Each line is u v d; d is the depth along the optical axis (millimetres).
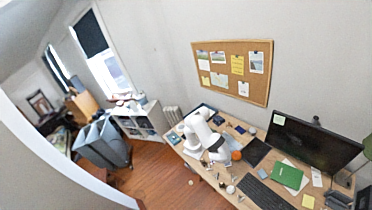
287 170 617
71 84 1975
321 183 462
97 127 1723
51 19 1455
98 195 756
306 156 503
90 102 2295
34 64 2621
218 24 778
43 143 529
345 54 294
